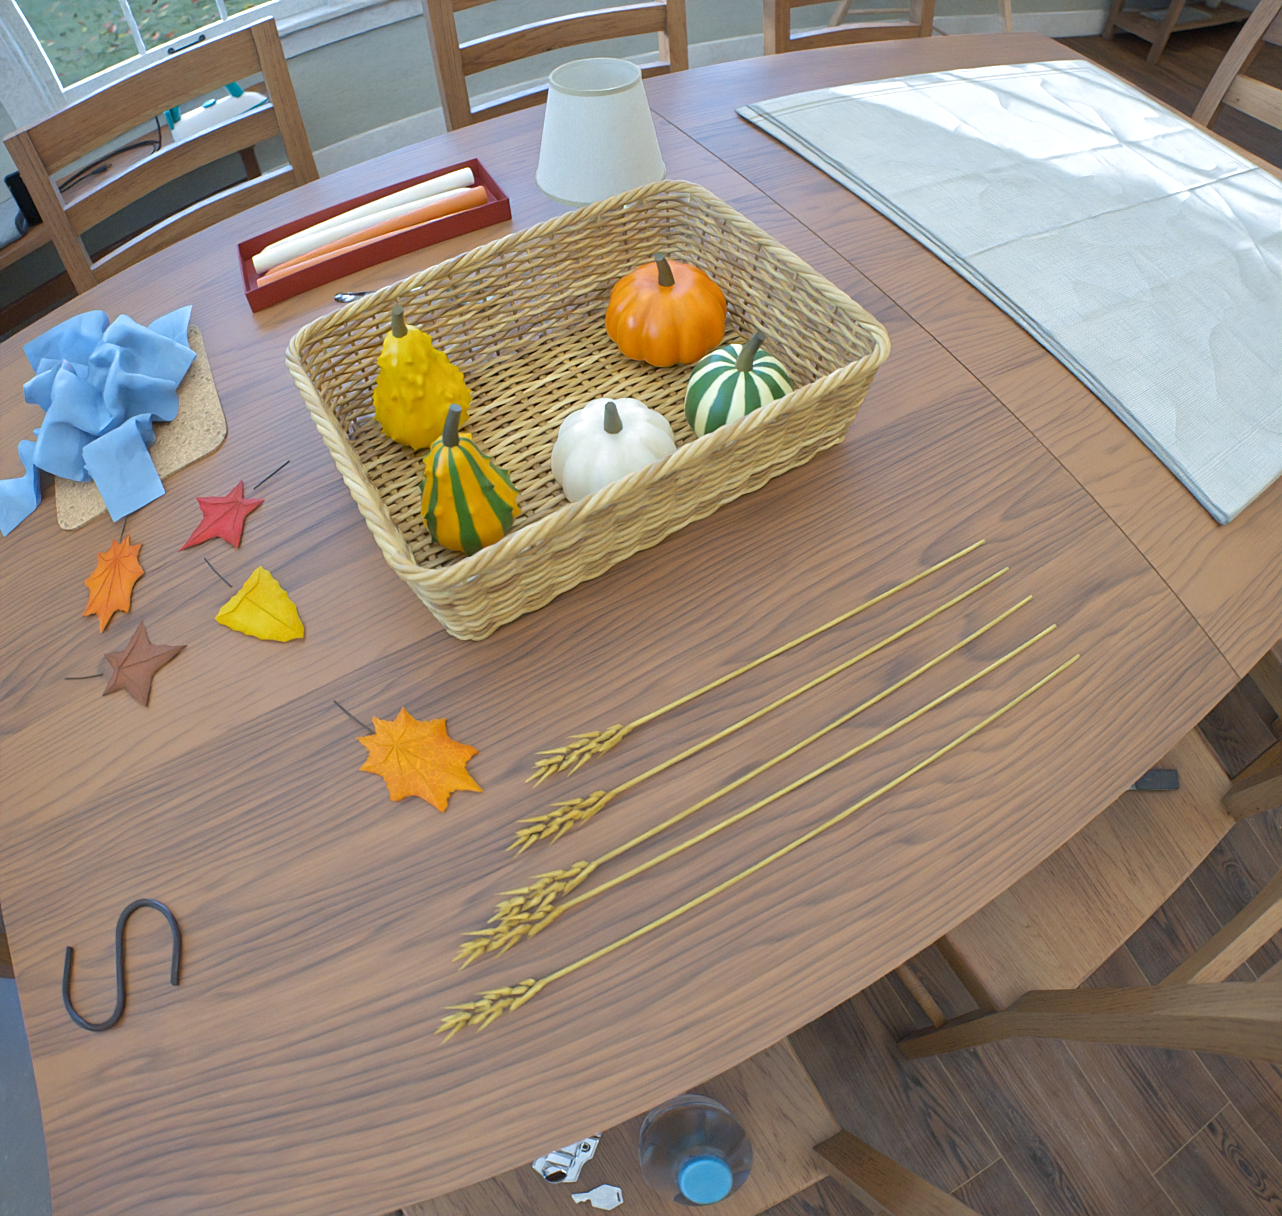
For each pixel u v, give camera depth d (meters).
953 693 0.517
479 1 0.953
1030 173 0.854
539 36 1.038
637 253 0.699
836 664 0.537
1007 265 0.747
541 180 0.759
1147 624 0.539
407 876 0.472
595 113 0.673
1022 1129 0.933
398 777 0.505
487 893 0.466
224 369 0.719
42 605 0.586
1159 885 0.709
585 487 0.562
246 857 0.478
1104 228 0.795
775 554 0.584
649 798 0.495
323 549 0.602
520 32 1.016
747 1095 0.642
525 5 2.065
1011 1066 0.991
